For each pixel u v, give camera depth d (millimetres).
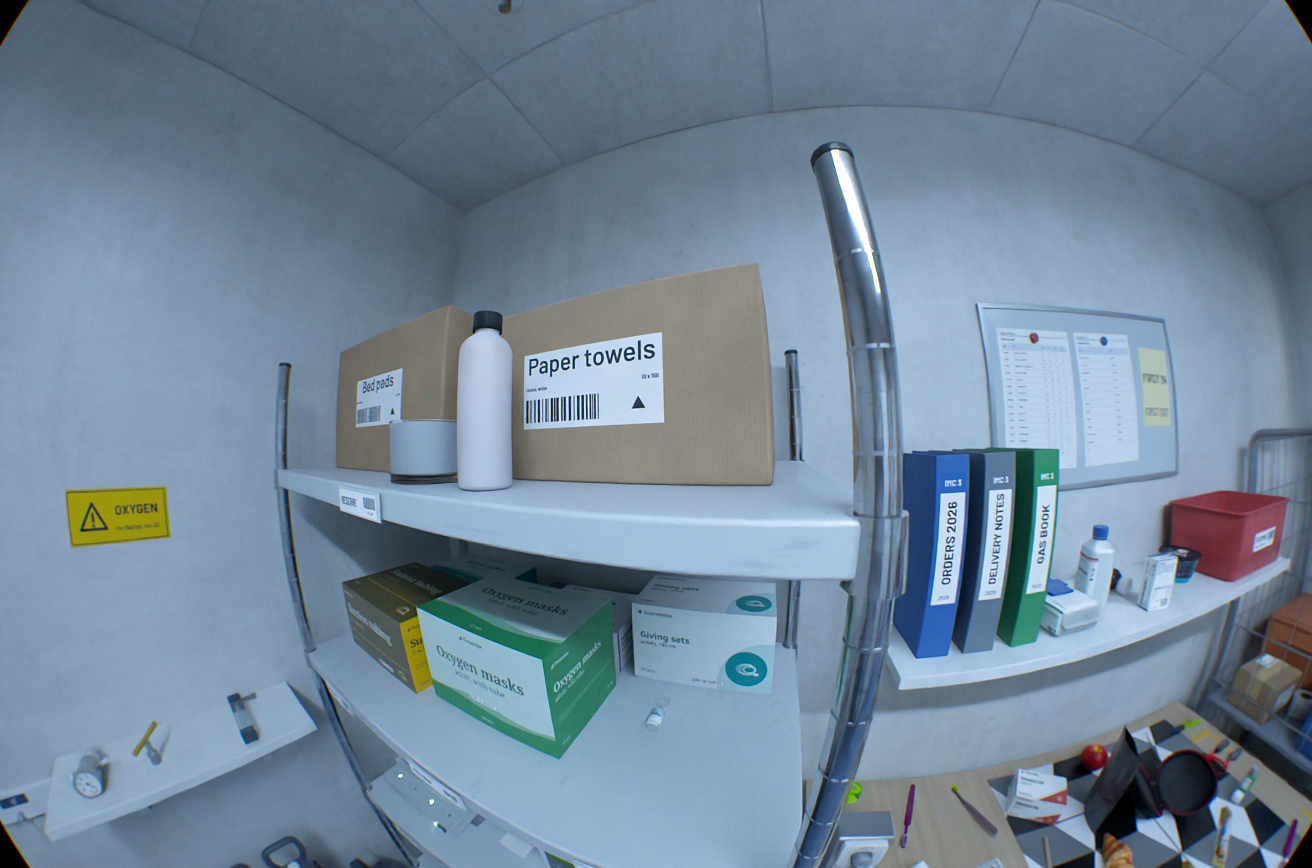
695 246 714
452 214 944
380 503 263
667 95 614
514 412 369
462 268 978
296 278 508
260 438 457
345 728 497
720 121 695
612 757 335
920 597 389
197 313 304
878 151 567
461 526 220
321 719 450
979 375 512
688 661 492
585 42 455
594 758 332
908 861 275
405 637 408
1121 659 301
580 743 357
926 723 500
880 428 136
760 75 538
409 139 613
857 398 144
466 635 375
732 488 266
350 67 343
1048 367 445
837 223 145
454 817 397
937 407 544
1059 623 279
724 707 429
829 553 143
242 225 355
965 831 280
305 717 340
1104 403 385
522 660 340
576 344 339
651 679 509
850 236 140
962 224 510
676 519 169
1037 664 259
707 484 288
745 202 676
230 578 356
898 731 522
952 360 533
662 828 229
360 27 266
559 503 214
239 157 293
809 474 342
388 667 435
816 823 129
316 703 454
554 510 194
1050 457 309
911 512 450
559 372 346
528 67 497
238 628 344
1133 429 347
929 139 519
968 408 521
